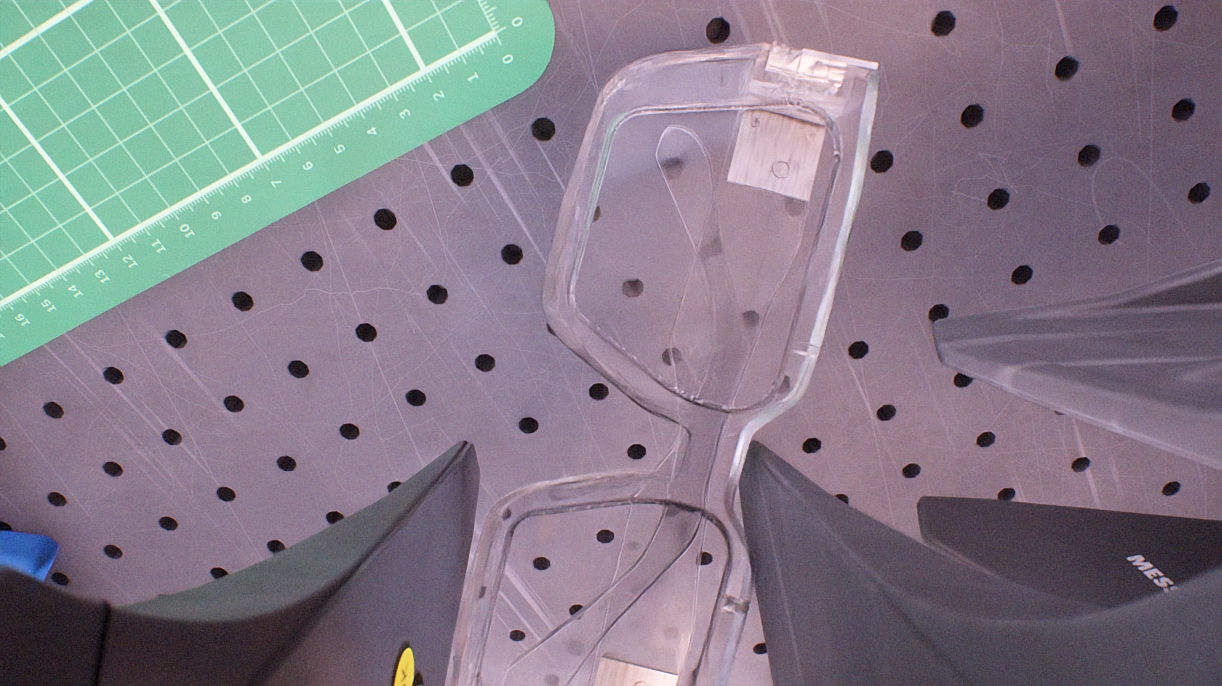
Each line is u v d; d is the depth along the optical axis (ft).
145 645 0.165
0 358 0.749
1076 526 0.482
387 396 0.787
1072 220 0.714
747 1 0.626
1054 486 0.853
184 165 0.668
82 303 0.724
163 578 0.892
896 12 0.631
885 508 0.863
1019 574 0.453
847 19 0.633
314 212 0.699
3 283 0.714
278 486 0.835
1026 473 0.844
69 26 0.616
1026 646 0.182
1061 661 0.169
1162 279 0.411
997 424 0.815
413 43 0.627
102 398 0.782
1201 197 0.712
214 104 0.645
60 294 0.720
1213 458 0.326
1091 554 0.462
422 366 0.772
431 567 0.389
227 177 0.673
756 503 0.449
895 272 0.735
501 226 0.708
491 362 0.792
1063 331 0.413
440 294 0.763
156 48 0.625
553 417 0.801
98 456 0.814
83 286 0.717
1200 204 0.709
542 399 0.791
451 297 0.739
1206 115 0.672
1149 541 0.467
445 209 0.700
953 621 0.218
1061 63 0.676
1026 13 0.633
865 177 0.693
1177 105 0.690
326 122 0.654
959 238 0.720
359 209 0.698
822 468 0.836
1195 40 0.644
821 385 0.789
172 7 0.611
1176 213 0.713
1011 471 0.843
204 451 0.813
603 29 0.633
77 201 0.680
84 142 0.657
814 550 0.338
